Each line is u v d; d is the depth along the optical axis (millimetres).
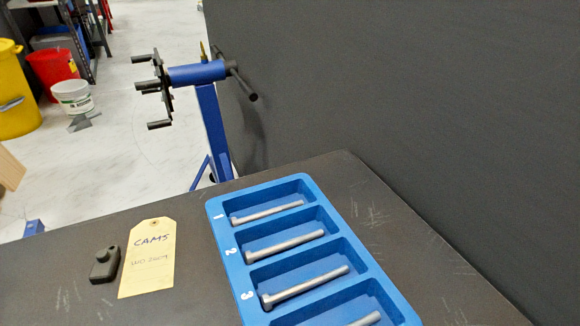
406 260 412
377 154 568
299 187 502
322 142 763
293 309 330
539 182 323
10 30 2679
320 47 658
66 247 437
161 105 2763
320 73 686
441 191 449
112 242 442
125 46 4077
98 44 3651
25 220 1718
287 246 414
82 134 2403
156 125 1064
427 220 491
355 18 528
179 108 2714
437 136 430
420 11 404
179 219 474
